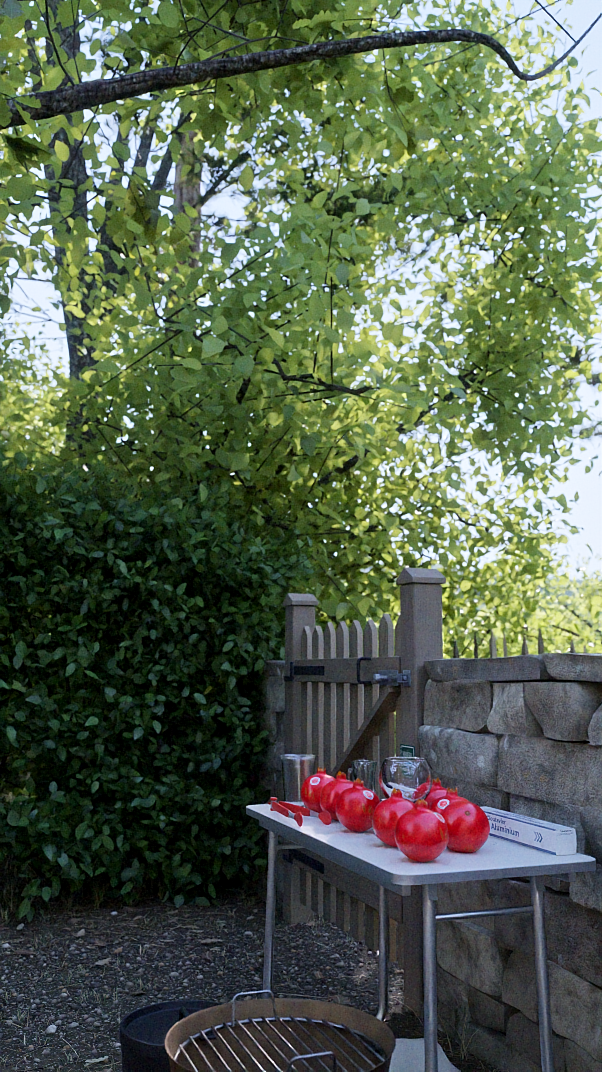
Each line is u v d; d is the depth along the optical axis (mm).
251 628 3764
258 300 3909
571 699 1930
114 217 3722
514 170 4809
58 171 4032
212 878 3671
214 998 2607
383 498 5669
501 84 5876
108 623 3693
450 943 2369
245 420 4441
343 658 3051
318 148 3473
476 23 5949
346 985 2702
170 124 8097
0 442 5828
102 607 3613
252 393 4473
